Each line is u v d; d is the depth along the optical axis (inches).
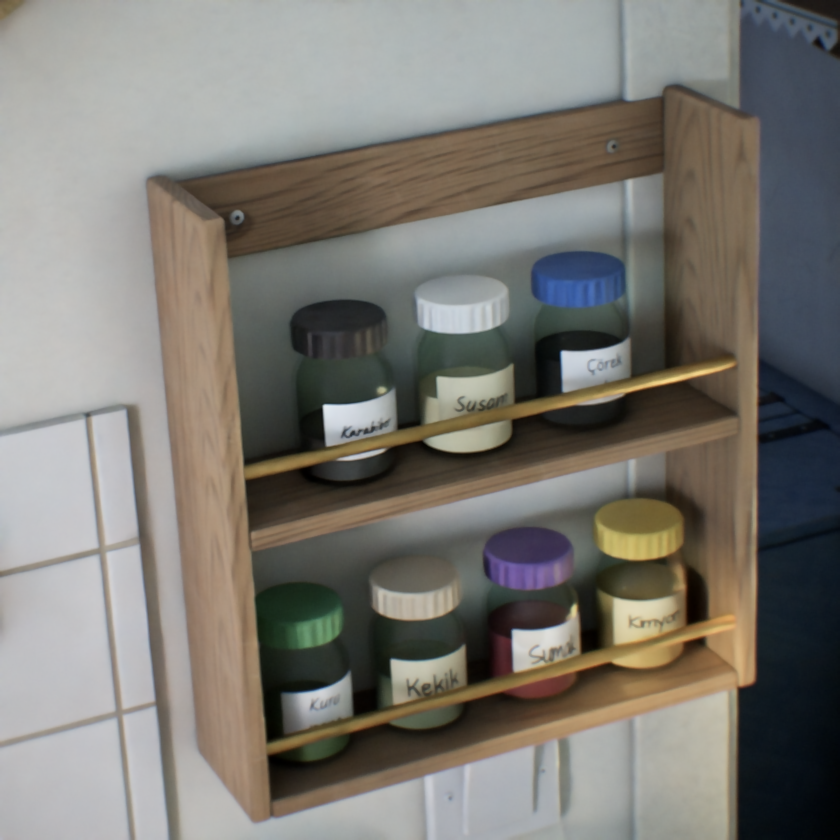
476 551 53.71
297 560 51.91
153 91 47.07
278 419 50.59
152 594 50.75
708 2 51.12
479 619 54.35
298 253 49.50
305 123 48.61
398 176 49.44
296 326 48.11
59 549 49.17
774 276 129.84
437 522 53.04
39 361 47.97
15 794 50.64
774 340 131.17
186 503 49.31
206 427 46.97
